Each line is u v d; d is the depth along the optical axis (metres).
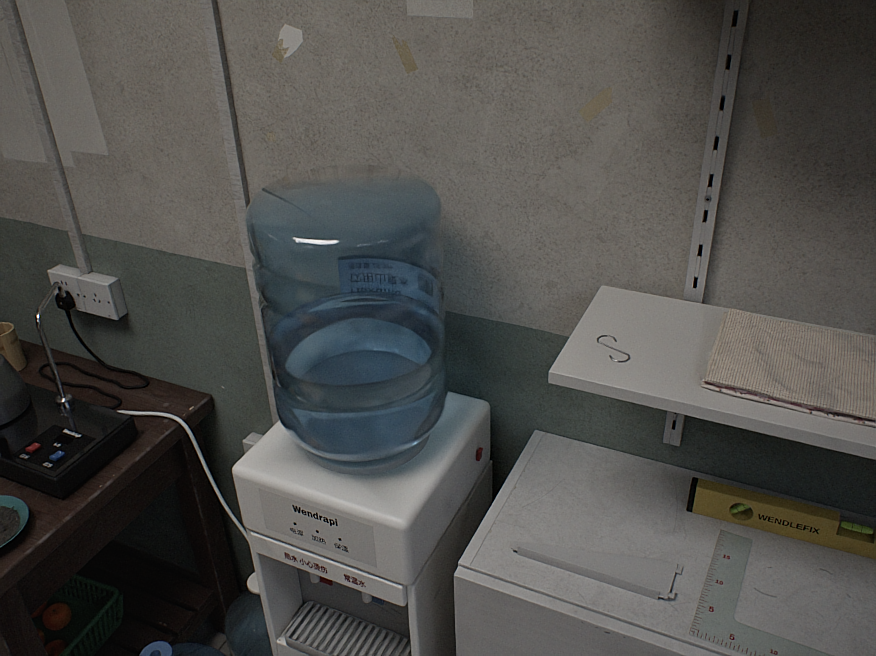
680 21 0.992
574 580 1.126
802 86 0.969
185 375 1.768
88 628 1.795
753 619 1.062
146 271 1.654
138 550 2.242
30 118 1.581
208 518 1.881
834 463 1.194
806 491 1.238
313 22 1.211
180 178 1.486
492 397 1.418
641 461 1.329
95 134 1.525
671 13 0.992
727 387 0.957
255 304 1.542
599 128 1.101
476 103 1.161
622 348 1.053
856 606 1.073
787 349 1.002
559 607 1.092
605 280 1.210
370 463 1.249
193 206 1.506
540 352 1.326
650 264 1.166
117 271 1.695
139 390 1.773
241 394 1.716
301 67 1.258
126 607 1.960
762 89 0.990
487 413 1.368
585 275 1.221
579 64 1.071
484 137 1.182
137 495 1.672
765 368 0.969
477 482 1.402
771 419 0.920
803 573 1.123
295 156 1.347
